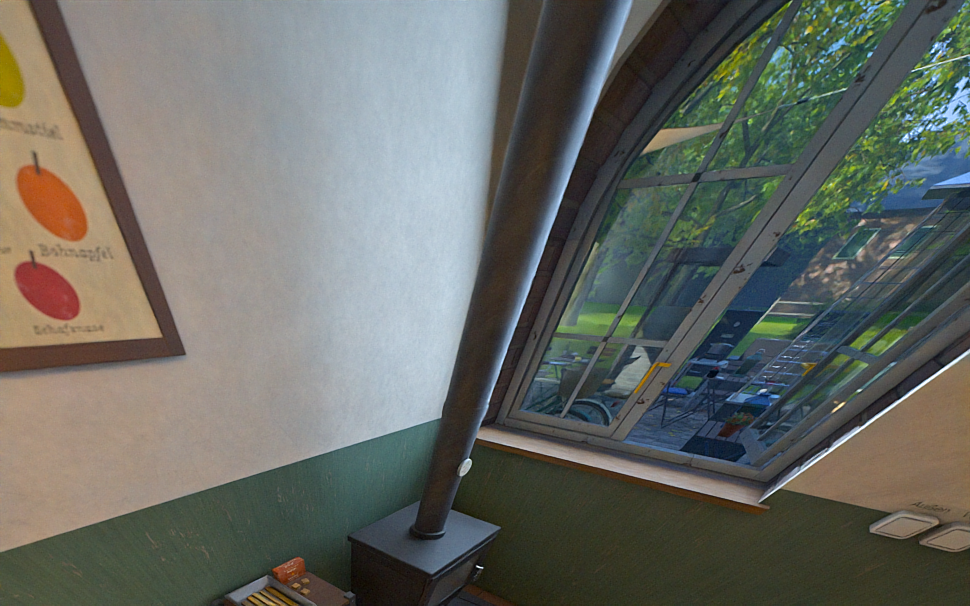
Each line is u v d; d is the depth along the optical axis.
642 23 0.682
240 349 0.758
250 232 0.635
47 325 0.533
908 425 0.806
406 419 1.320
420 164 0.751
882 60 0.684
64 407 0.625
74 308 0.540
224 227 0.607
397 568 1.322
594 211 1.028
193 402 0.766
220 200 0.581
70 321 0.547
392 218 0.787
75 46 0.411
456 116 0.735
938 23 0.639
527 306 1.199
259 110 0.542
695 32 0.758
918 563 0.944
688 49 0.783
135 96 0.460
